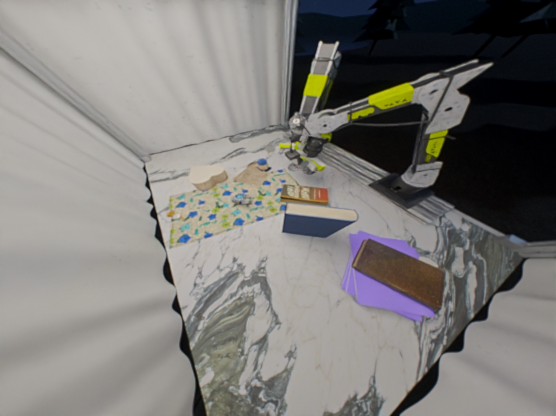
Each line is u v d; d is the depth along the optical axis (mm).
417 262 374
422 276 353
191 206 596
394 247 429
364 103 348
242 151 868
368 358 319
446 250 470
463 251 467
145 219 507
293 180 691
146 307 313
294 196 565
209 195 635
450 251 468
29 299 192
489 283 408
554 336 272
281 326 355
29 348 166
